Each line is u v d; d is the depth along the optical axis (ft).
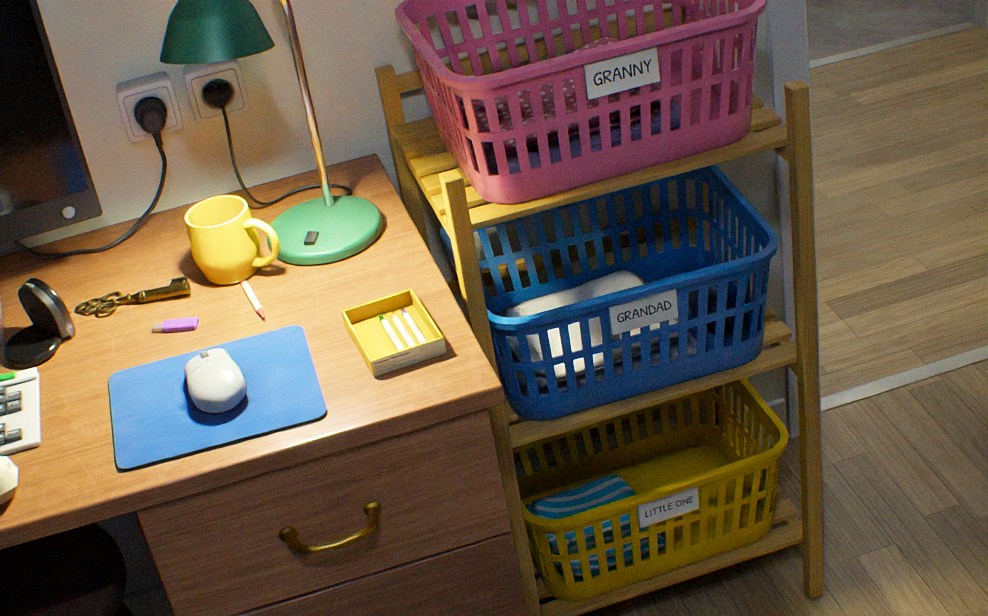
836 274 9.958
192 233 6.049
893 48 12.579
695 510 7.736
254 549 5.477
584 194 6.092
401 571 5.730
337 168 6.879
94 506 5.135
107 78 6.461
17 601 6.233
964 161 10.917
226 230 6.014
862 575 7.700
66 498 5.173
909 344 9.229
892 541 7.867
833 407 8.830
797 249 6.457
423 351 5.529
